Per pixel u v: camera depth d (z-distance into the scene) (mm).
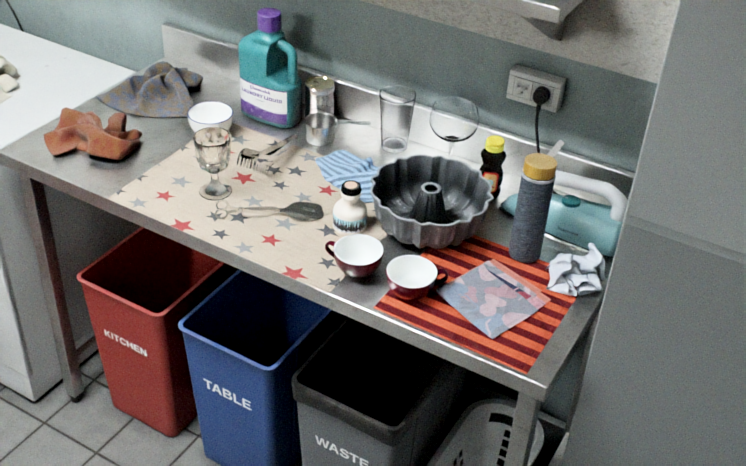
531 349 1752
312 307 2690
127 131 2242
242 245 1971
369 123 2298
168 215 2046
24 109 2446
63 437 2650
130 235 2599
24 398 2761
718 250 1496
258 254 1948
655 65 1931
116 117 2271
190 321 2354
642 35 1914
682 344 1623
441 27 2153
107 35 2765
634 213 1542
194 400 2669
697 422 1692
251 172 2194
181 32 2568
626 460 1830
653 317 1627
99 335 2555
